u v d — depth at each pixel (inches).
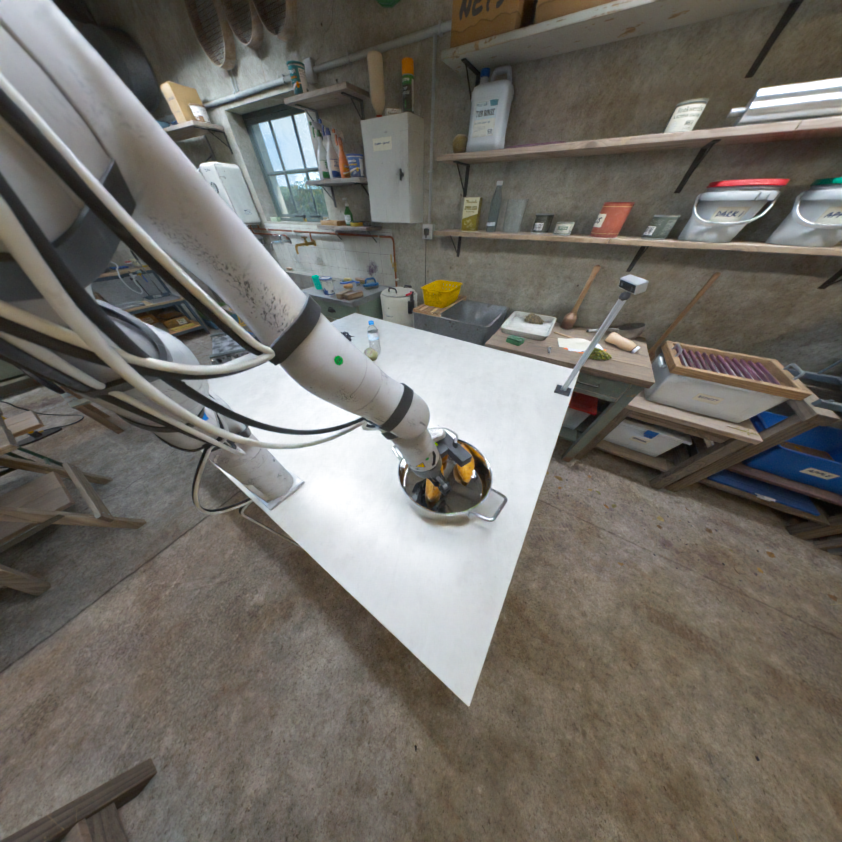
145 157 3.83
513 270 61.01
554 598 43.12
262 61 59.04
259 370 41.90
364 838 26.76
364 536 20.81
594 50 36.26
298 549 49.32
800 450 50.01
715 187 35.29
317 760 30.53
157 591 43.96
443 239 64.66
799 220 32.98
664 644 38.59
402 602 17.34
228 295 5.86
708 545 49.84
